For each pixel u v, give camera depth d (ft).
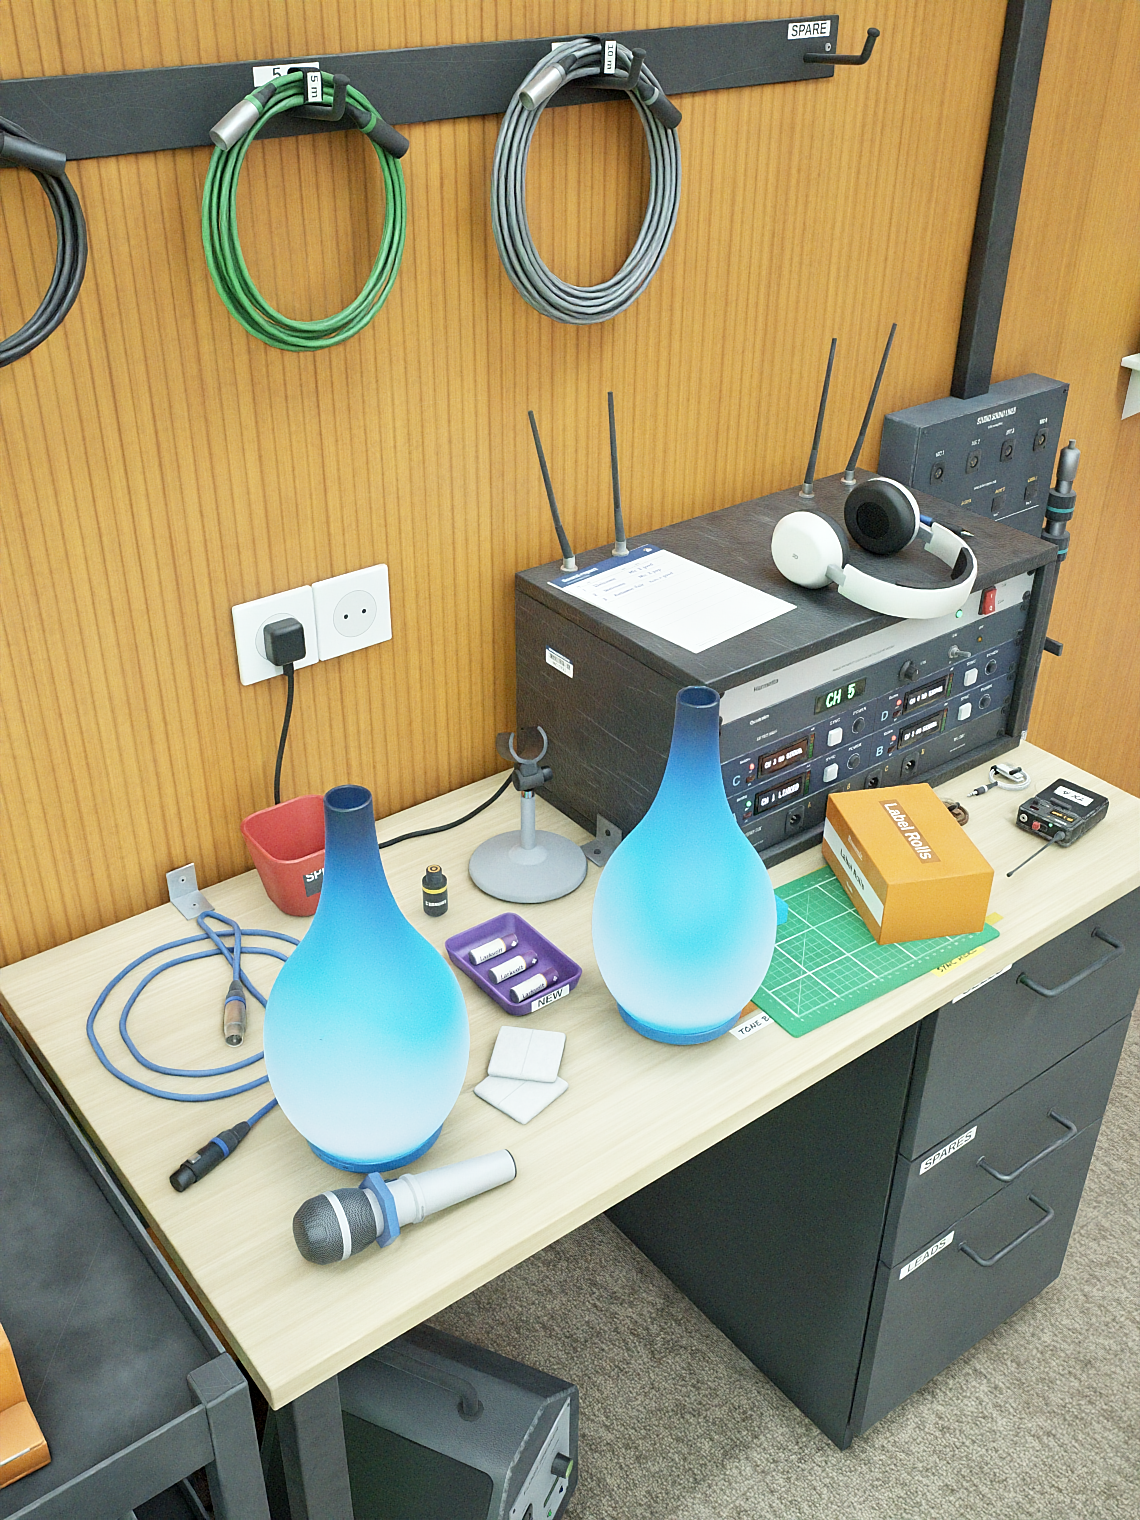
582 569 5.161
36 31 3.621
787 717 4.878
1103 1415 6.298
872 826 4.900
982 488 6.515
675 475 5.610
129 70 3.778
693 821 4.016
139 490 4.301
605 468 5.377
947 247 6.003
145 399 4.194
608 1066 4.305
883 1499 5.971
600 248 4.942
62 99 3.706
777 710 4.828
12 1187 3.646
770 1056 4.347
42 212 3.809
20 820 4.524
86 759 4.574
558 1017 4.480
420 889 5.014
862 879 4.836
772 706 4.802
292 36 4.009
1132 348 7.132
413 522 4.953
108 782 4.658
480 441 4.979
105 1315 3.336
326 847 3.540
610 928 4.161
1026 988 5.148
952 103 5.668
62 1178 3.672
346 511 4.770
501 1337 6.594
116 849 4.784
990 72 5.723
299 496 4.639
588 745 5.119
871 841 4.827
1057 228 6.386
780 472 5.966
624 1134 4.081
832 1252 5.729
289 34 4.002
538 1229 3.803
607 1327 6.644
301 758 5.089
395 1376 5.340
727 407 5.625
